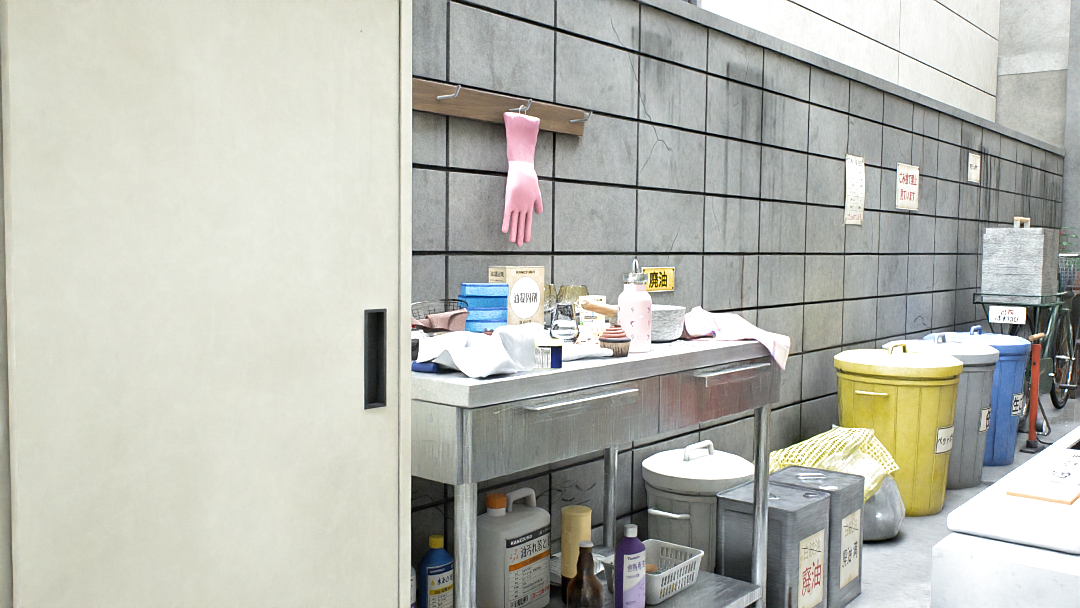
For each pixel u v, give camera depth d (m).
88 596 1.100
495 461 1.581
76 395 1.079
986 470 4.430
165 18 1.139
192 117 1.172
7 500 1.052
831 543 2.656
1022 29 9.388
